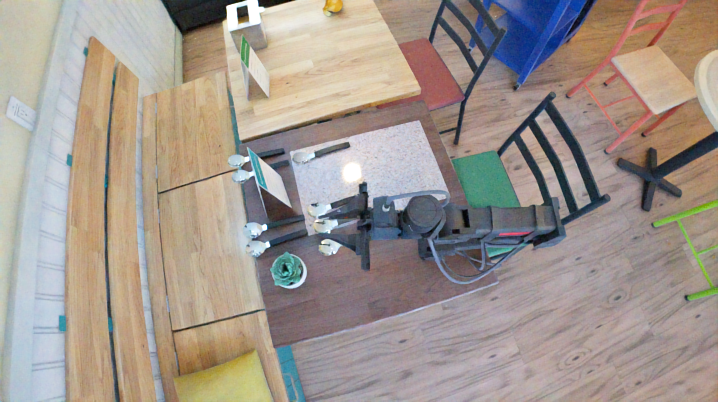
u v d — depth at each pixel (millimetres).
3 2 724
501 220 635
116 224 986
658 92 1463
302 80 1102
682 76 1511
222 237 1198
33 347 597
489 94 1993
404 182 954
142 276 1108
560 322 1477
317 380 1401
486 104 1963
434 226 583
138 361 867
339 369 1420
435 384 1389
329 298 835
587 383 1358
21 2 785
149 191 1271
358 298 835
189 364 1021
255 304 1106
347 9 1242
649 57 1559
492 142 1861
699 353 1382
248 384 932
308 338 797
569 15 1667
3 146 653
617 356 1398
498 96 1988
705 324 1435
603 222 1669
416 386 1388
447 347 1452
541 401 1339
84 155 921
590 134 1888
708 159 1823
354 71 1114
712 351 1383
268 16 1235
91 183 922
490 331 1475
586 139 1874
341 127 1028
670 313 1465
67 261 755
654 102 1437
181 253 1173
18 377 531
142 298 993
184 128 1385
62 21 918
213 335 1062
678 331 1428
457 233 653
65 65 927
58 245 749
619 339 1429
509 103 1968
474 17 2271
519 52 1937
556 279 1559
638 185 1753
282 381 1010
